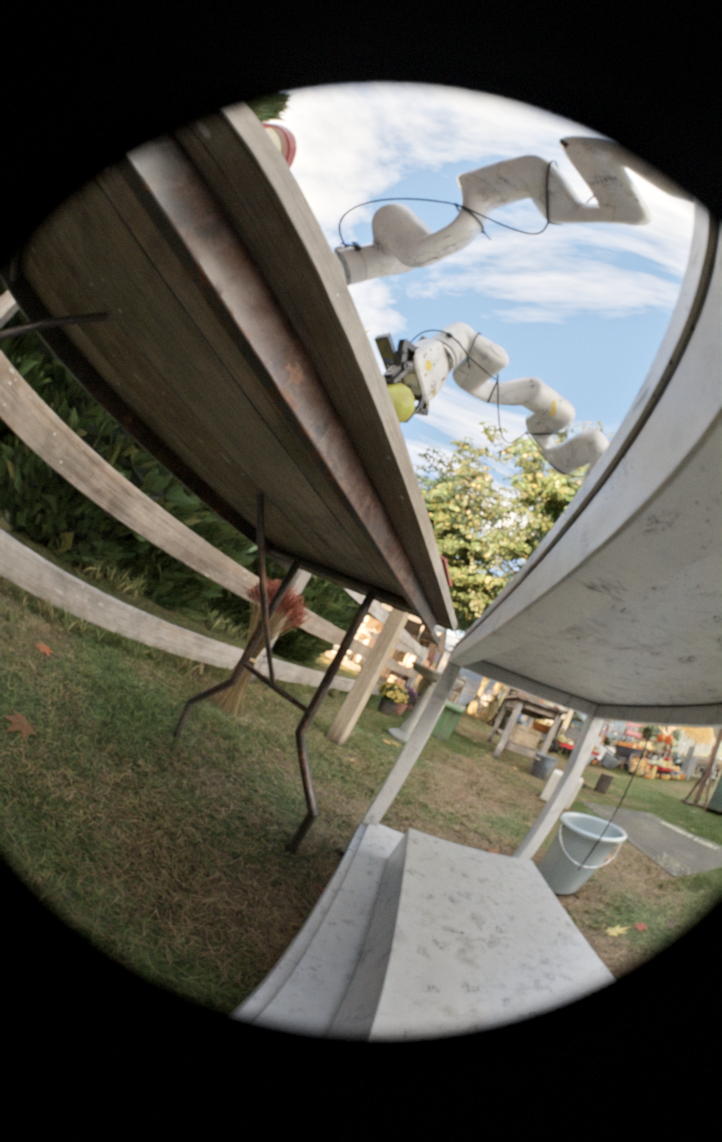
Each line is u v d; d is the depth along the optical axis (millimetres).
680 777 4002
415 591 543
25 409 361
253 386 242
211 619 2646
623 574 95
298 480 397
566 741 5464
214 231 75
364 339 171
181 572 2117
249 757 848
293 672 2154
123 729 528
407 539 411
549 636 314
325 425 226
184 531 1135
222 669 1560
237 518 750
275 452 350
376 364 192
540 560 187
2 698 202
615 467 94
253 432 325
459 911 196
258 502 503
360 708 1569
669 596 134
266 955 121
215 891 231
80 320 131
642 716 396
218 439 384
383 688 3190
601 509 99
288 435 301
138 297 143
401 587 491
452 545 8039
